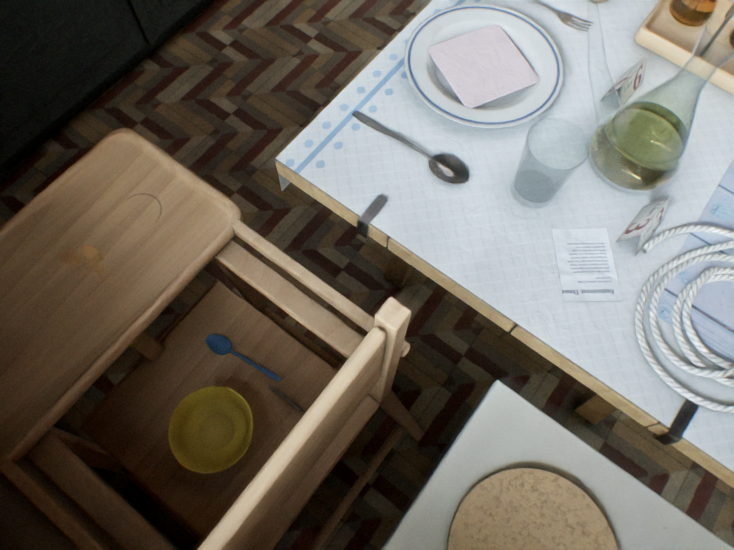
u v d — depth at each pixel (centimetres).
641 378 67.9
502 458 67.0
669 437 65.6
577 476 66.4
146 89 176.7
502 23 87.3
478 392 142.0
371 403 84.5
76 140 168.6
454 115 79.8
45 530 84.3
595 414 136.2
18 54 140.5
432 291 152.4
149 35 170.4
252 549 76.4
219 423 82.1
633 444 138.0
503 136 81.3
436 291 152.5
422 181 78.0
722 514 132.1
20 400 67.0
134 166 80.1
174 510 78.1
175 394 84.3
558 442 67.9
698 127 82.8
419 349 146.0
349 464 134.6
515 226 75.6
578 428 139.1
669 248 74.9
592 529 63.2
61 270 73.6
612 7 91.9
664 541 63.8
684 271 73.5
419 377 143.1
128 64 176.9
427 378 143.1
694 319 71.0
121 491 131.0
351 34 187.5
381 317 51.5
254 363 85.8
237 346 87.4
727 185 78.9
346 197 76.7
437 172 78.3
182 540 127.3
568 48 88.2
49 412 65.4
